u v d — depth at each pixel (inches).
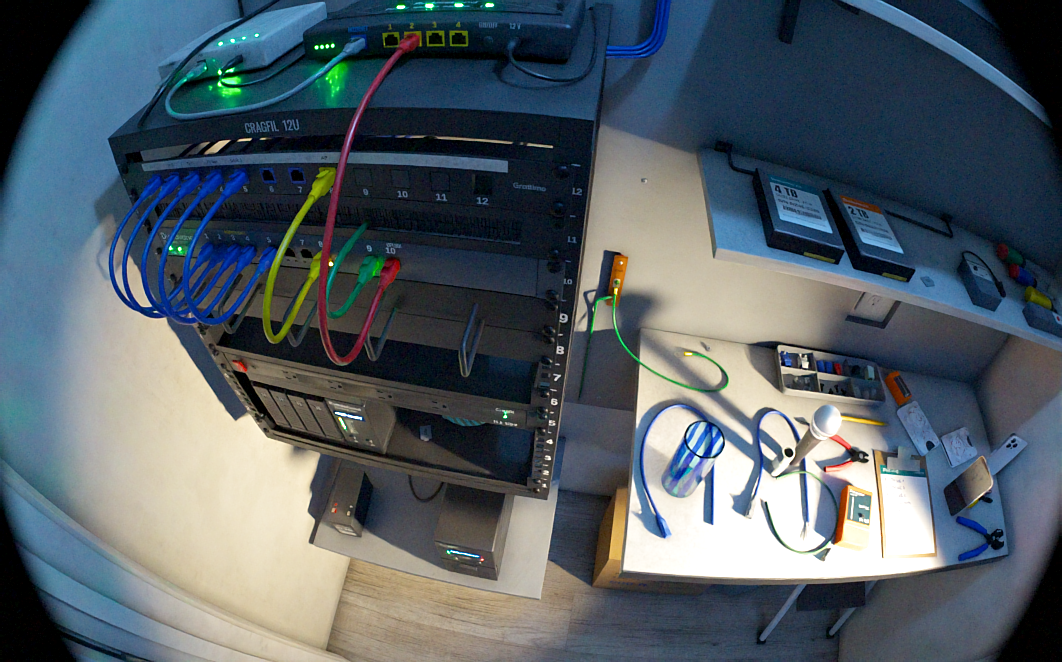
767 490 31.33
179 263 19.15
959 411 35.14
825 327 36.33
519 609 56.41
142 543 22.19
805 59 21.66
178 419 26.61
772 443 33.64
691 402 35.76
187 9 18.68
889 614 42.35
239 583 33.55
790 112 24.41
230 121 13.38
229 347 23.82
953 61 17.75
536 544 48.21
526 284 17.12
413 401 24.07
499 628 54.73
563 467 61.83
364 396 24.60
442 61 15.10
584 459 59.45
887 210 25.06
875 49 19.59
